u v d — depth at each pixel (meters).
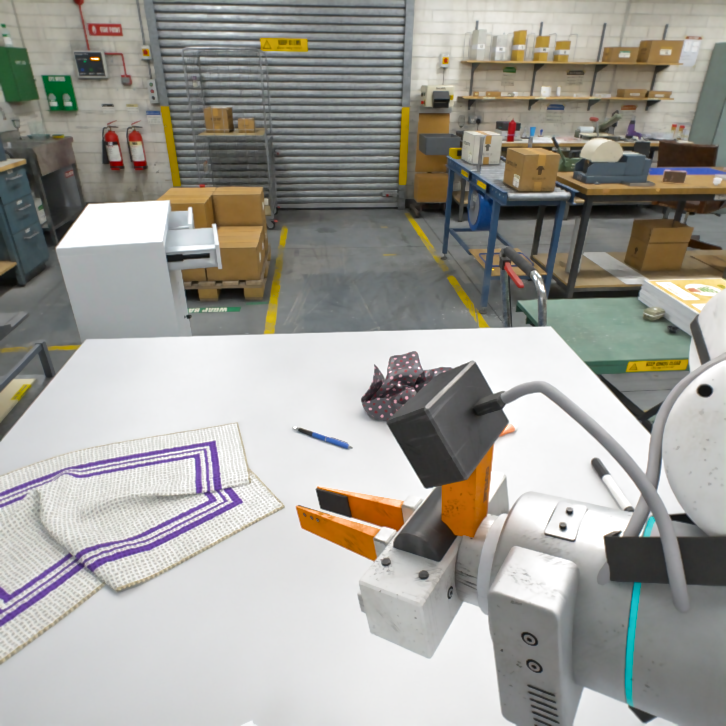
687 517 0.336
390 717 0.603
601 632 0.258
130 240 2.179
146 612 0.716
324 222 6.008
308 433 1.059
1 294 4.029
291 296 4.049
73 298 2.181
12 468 0.970
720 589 0.241
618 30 5.931
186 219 2.879
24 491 0.913
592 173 3.453
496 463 0.995
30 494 0.865
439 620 0.313
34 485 0.927
